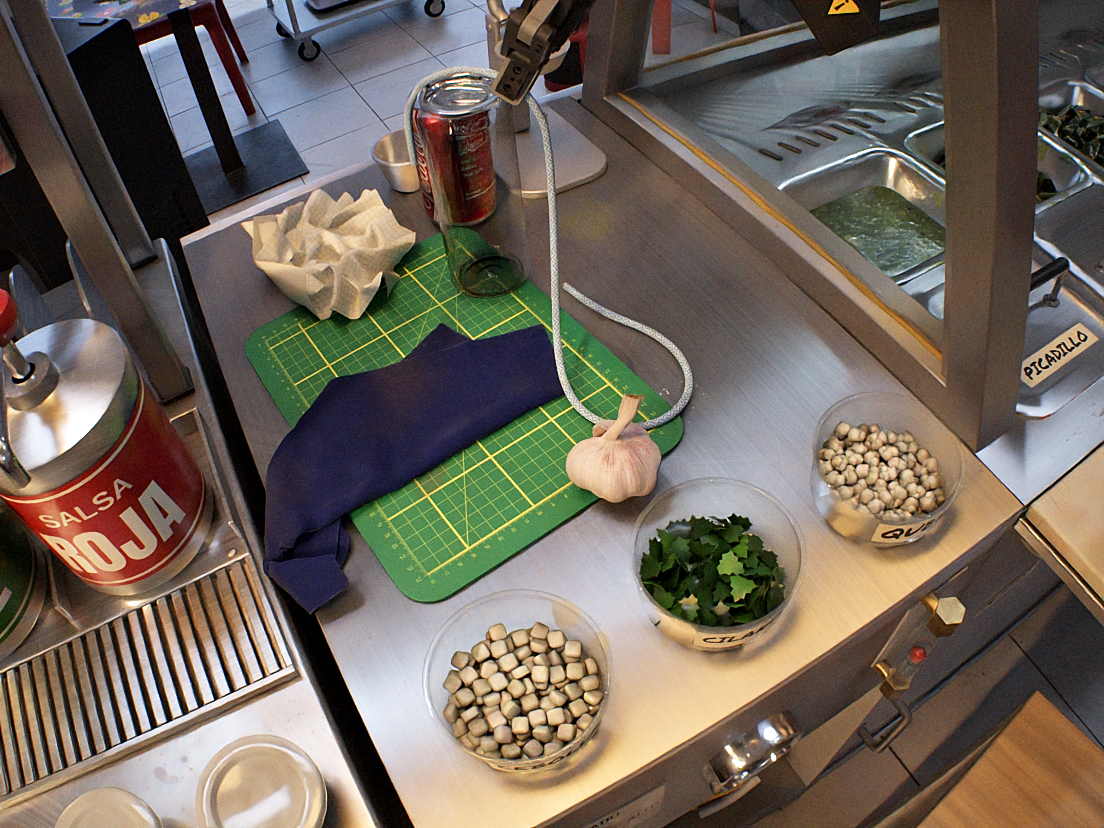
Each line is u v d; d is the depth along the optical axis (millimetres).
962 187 439
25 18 525
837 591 476
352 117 2637
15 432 400
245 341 652
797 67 872
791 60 883
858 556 489
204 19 2431
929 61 878
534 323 632
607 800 439
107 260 508
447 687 443
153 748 439
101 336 444
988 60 378
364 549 521
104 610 492
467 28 3012
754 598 461
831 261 612
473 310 647
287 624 490
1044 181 777
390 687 460
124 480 435
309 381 613
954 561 481
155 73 3111
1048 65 875
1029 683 1284
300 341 641
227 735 444
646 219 708
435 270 681
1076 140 794
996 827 501
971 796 519
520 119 787
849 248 623
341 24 3171
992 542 516
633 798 491
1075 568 477
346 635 483
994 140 401
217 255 730
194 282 709
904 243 716
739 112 813
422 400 589
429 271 681
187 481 496
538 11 418
